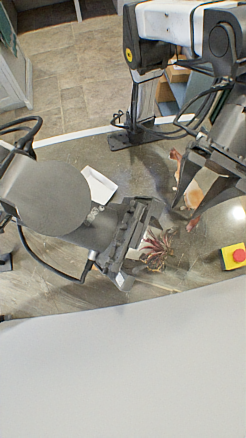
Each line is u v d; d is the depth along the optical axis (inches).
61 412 5.01
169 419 4.13
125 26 12.98
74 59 74.26
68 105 68.34
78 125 66.11
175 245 26.19
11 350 11.51
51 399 5.75
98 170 28.72
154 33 11.79
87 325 16.43
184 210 27.19
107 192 27.93
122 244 9.03
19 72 60.95
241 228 26.46
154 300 23.27
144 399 5.15
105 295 24.98
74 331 14.93
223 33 7.06
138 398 5.25
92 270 25.70
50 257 26.15
